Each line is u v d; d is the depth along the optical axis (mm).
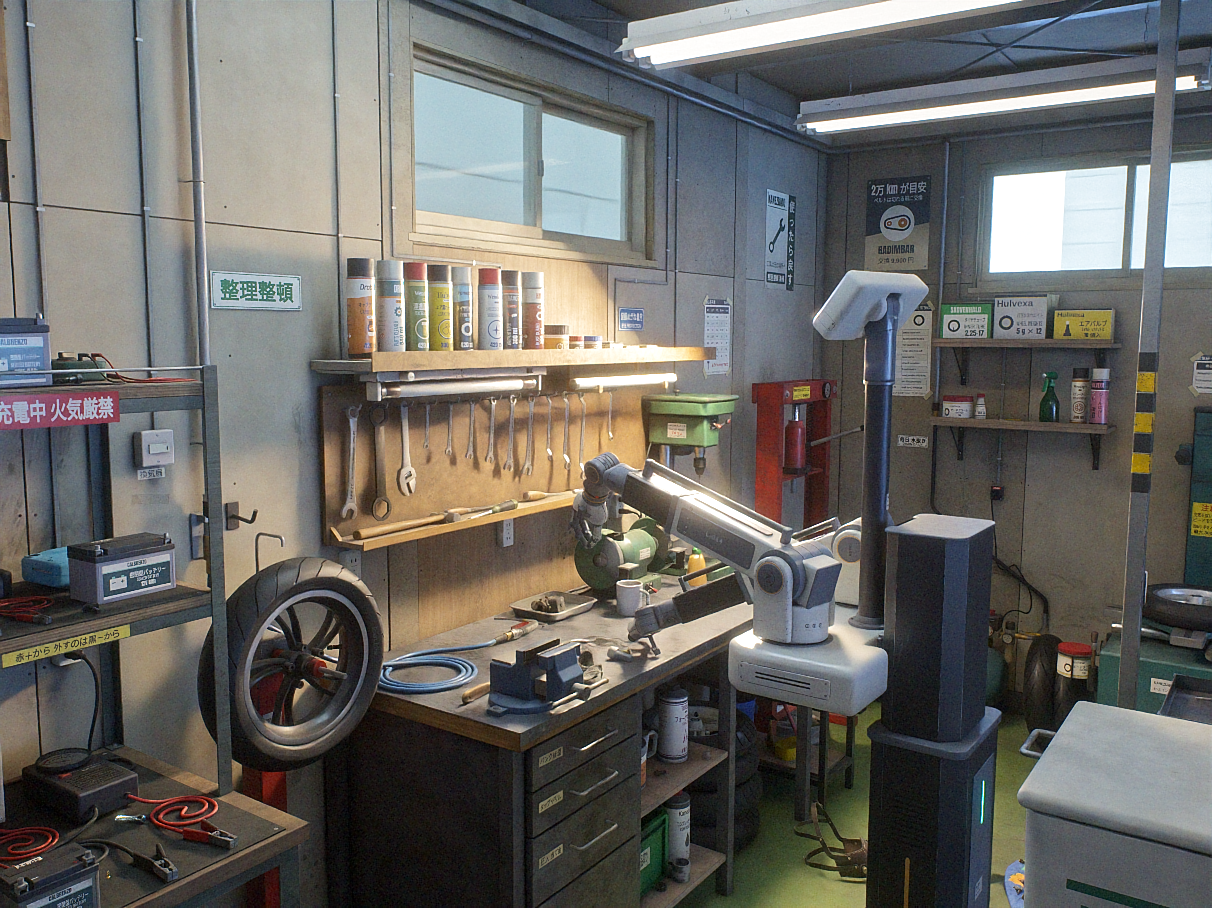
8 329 1531
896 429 4778
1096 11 3033
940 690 1887
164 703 2174
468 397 2862
